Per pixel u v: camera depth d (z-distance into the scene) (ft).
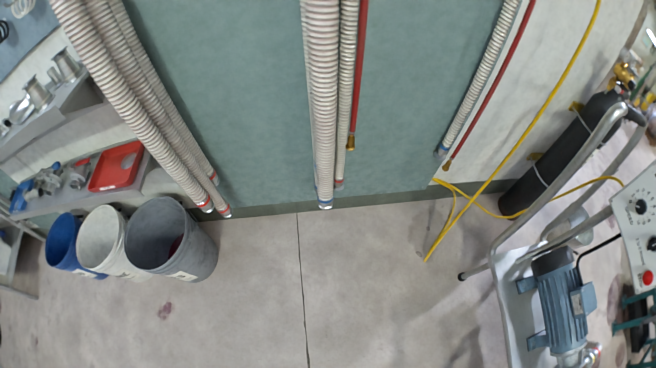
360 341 3.048
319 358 2.963
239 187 3.141
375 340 3.041
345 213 3.958
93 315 3.141
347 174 3.110
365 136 2.487
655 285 0.439
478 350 2.801
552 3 0.869
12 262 2.563
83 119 1.643
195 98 1.809
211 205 2.475
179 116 1.829
